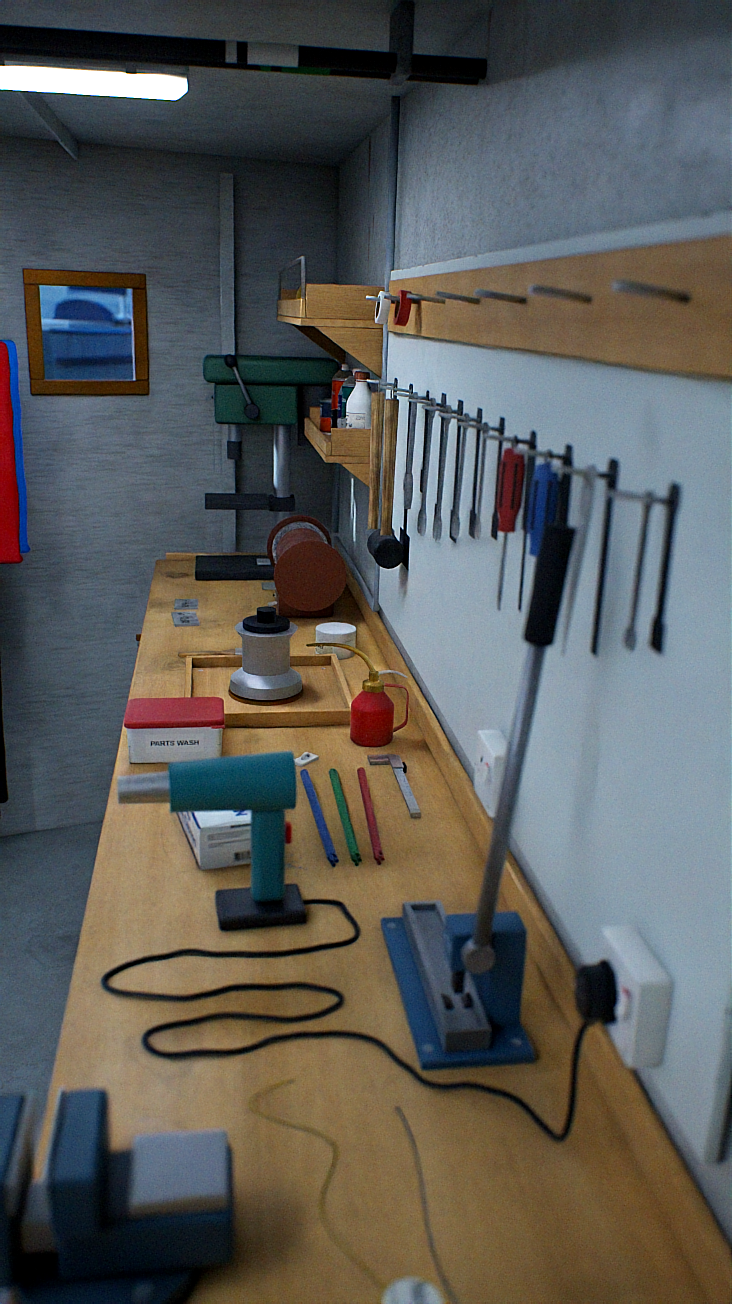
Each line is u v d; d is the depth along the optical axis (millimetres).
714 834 806
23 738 3293
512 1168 956
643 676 935
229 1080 1053
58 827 3429
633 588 954
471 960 1070
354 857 1466
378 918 1343
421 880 1436
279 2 1484
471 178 1593
